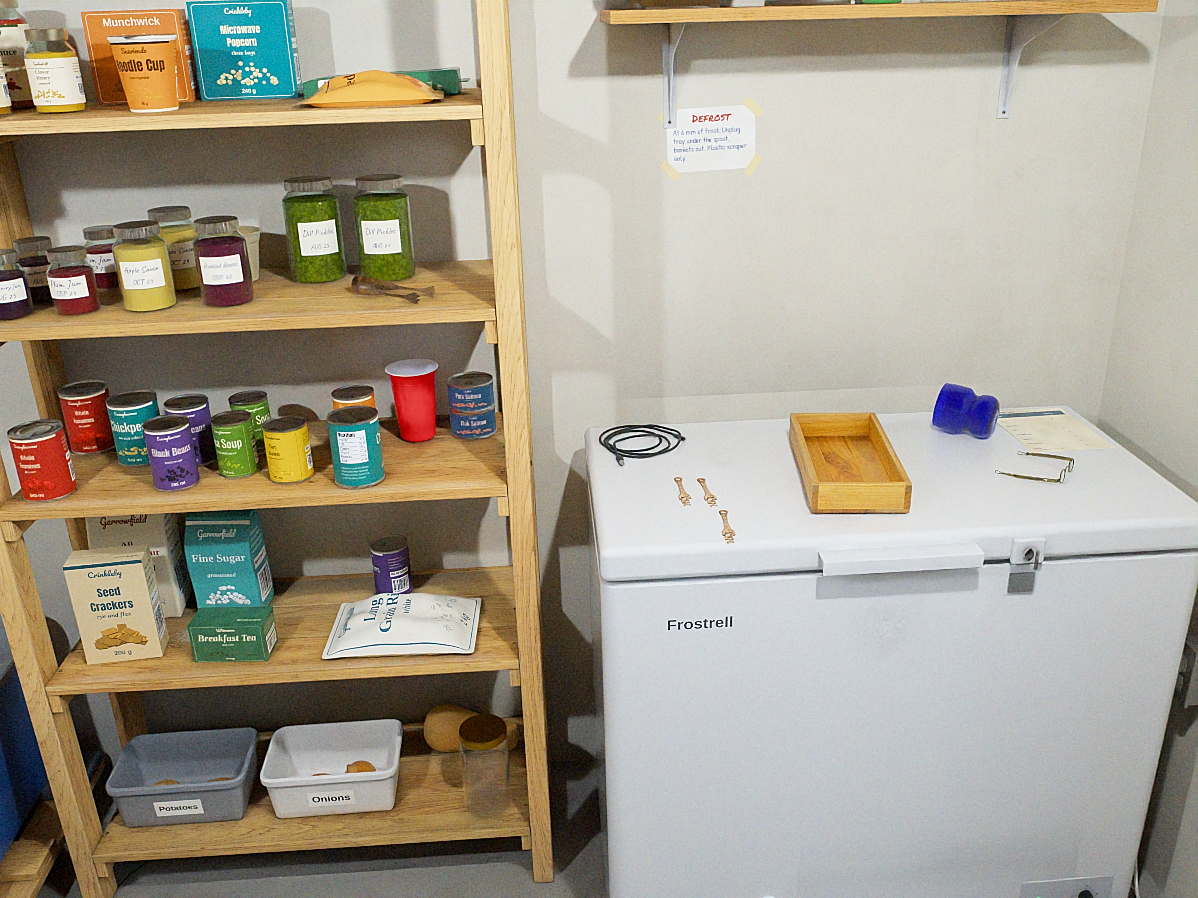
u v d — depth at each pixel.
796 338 2.057
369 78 1.550
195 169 1.860
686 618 1.607
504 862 2.128
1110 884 1.880
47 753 1.879
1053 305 2.068
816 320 2.046
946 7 1.606
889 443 1.759
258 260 1.825
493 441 1.921
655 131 1.889
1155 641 1.684
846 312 2.044
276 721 2.314
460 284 1.774
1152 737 1.760
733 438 1.934
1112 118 1.936
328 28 1.787
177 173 1.860
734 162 1.918
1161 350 1.932
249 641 1.872
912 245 2.002
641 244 1.966
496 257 1.595
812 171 1.936
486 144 1.531
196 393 2.016
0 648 2.012
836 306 2.038
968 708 1.709
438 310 1.625
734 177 1.930
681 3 1.635
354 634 1.898
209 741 2.144
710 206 1.948
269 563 2.165
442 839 2.016
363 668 1.860
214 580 1.993
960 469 1.784
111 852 1.982
